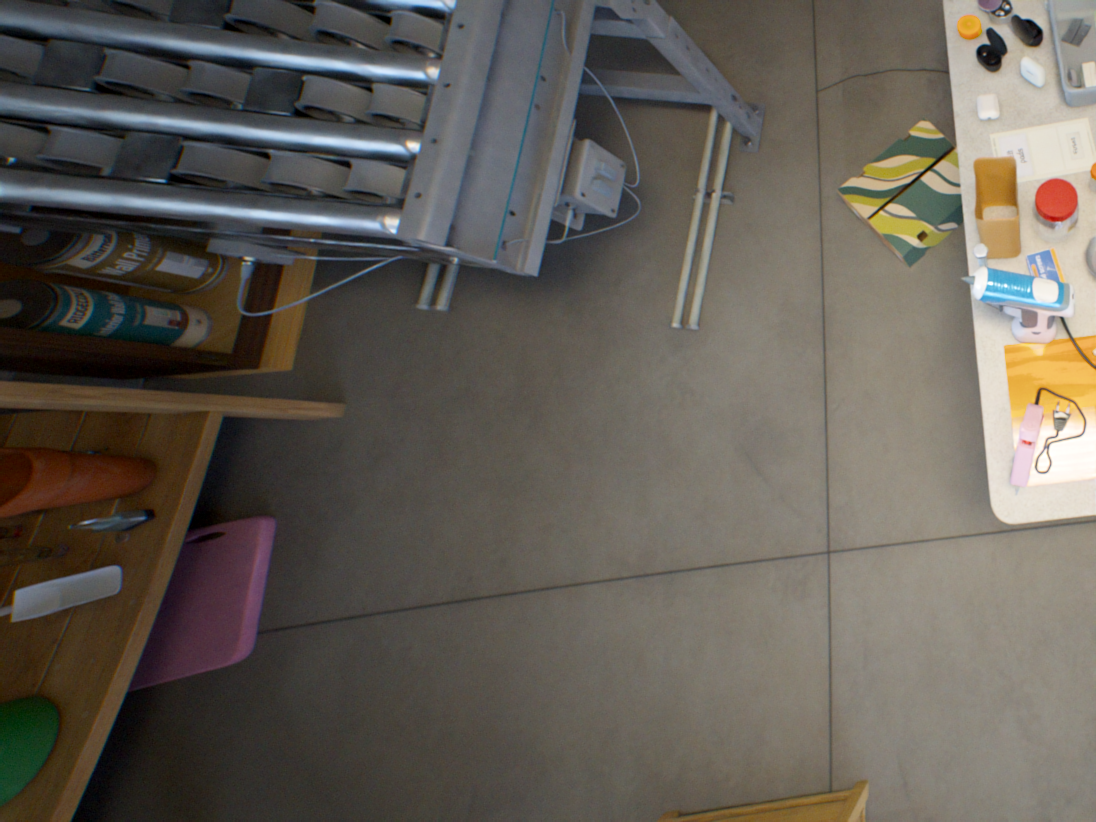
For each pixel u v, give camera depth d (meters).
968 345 1.649
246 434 1.624
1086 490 0.826
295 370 1.666
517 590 1.507
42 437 1.405
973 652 1.446
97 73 1.020
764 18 1.951
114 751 1.450
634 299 1.704
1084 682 1.424
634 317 1.690
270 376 1.663
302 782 1.419
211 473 1.600
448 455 1.599
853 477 1.561
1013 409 0.857
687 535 1.532
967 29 1.017
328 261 1.748
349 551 1.542
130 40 1.017
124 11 1.055
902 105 1.858
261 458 1.607
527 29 1.109
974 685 1.427
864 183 1.667
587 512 1.552
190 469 1.381
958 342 1.652
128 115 0.984
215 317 1.576
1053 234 0.930
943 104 1.856
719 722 1.420
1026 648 1.445
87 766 1.256
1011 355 0.878
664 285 1.714
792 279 1.712
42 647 1.299
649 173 1.810
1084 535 1.511
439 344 1.679
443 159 0.940
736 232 1.754
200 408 1.399
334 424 1.626
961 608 1.472
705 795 1.383
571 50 1.194
